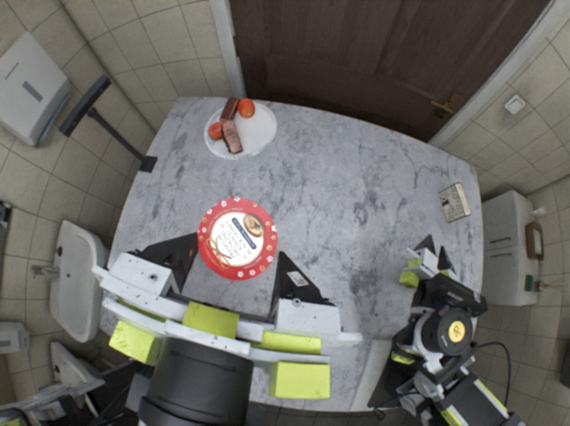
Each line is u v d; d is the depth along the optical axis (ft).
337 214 1.726
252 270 0.526
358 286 1.562
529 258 1.891
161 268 0.359
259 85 2.368
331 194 1.775
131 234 1.642
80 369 1.260
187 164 1.844
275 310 0.403
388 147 1.937
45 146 1.288
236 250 0.527
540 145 1.298
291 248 1.644
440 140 2.367
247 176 1.810
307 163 1.854
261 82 2.310
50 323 1.387
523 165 1.862
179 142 1.920
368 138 1.958
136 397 0.180
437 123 2.144
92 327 1.486
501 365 1.884
